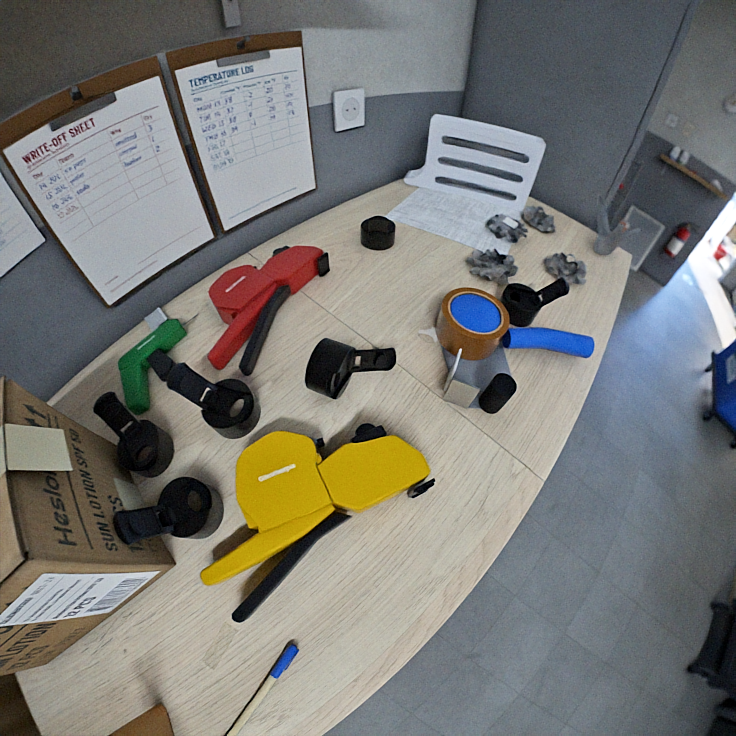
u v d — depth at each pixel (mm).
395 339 432
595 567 918
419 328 443
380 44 406
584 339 378
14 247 228
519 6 369
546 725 576
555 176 655
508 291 445
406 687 739
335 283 497
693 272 2156
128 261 374
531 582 925
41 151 188
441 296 480
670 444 1181
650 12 207
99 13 132
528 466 328
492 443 346
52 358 356
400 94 535
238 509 306
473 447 344
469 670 759
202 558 273
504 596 907
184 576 260
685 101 930
